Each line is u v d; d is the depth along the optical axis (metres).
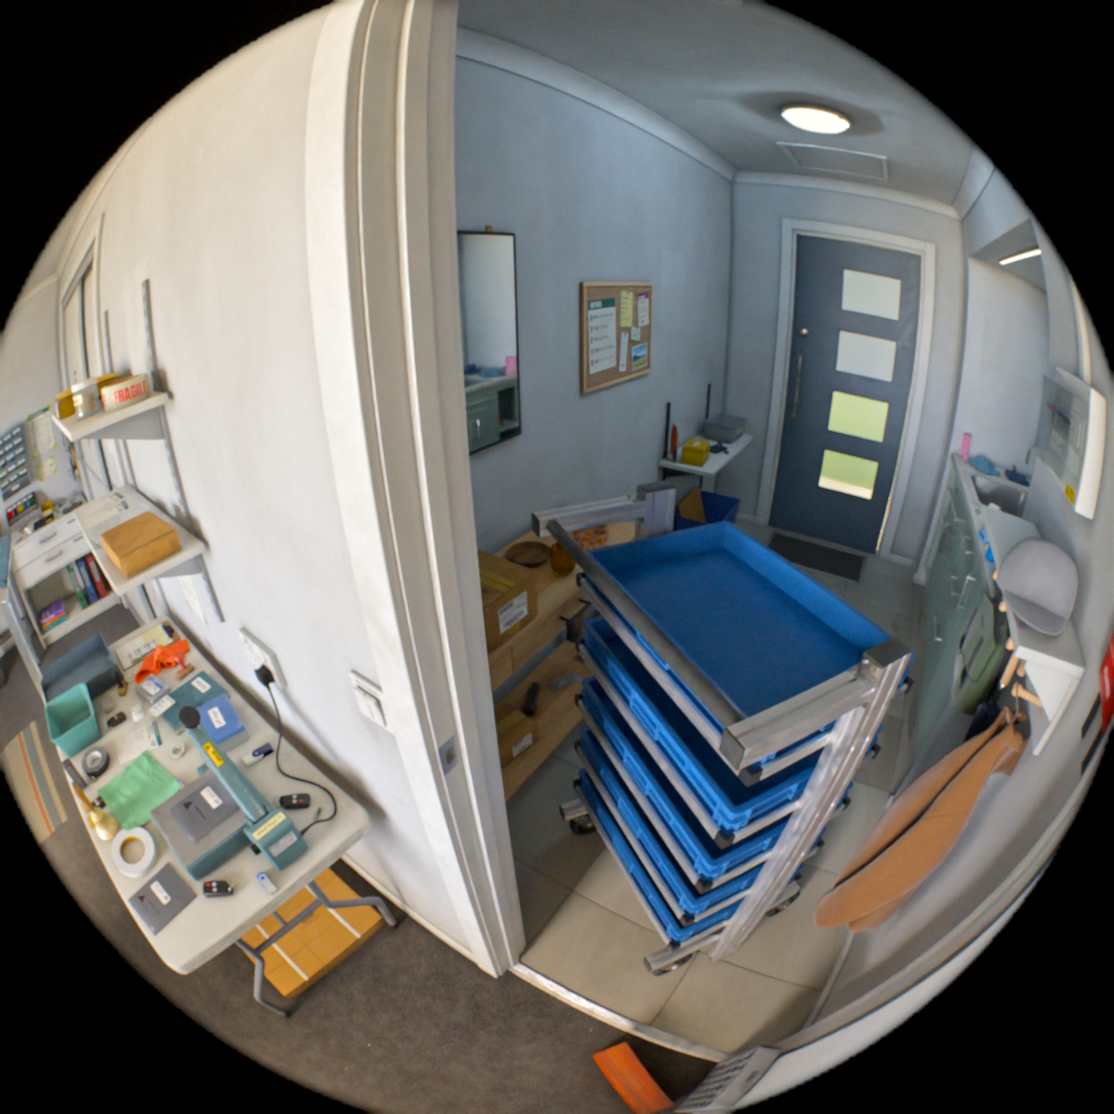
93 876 1.173
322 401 0.540
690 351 2.810
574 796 1.840
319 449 0.580
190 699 1.191
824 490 3.369
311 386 0.542
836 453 3.234
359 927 1.305
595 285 1.848
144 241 0.732
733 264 3.060
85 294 1.508
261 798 0.915
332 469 0.579
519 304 1.566
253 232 0.503
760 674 0.902
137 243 0.762
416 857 1.043
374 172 0.391
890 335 2.691
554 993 1.176
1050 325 0.784
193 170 0.541
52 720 0.976
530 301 1.604
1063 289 0.584
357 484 0.528
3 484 2.033
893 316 2.640
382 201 0.412
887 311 2.649
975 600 1.520
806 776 0.829
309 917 1.309
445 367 0.547
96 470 2.047
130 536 0.899
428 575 0.614
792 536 3.576
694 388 2.993
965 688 1.024
